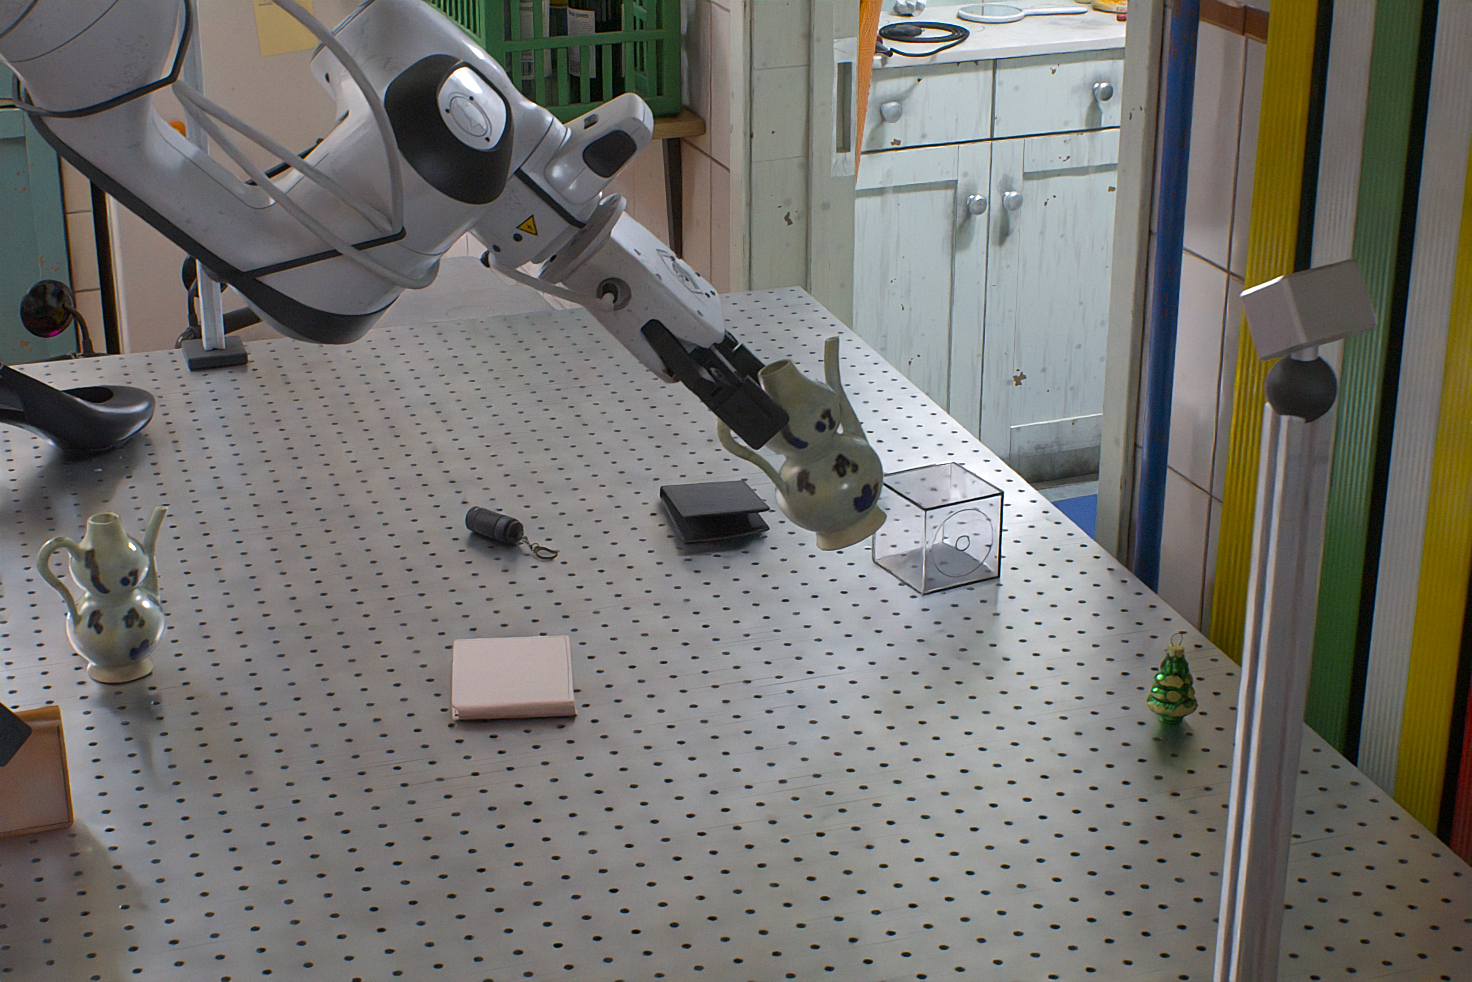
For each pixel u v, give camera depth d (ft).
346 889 5.228
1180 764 5.732
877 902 5.183
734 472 7.387
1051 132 13.760
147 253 14.833
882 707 5.995
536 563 6.777
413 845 5.395
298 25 14.669
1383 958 4.984
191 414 7.835
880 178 13.476
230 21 14.518
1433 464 5.983
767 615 6.473
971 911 5.150
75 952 5.003
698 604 6.535
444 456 7.505
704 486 7.150
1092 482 14.791
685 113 10.667
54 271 14.833
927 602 6.546
